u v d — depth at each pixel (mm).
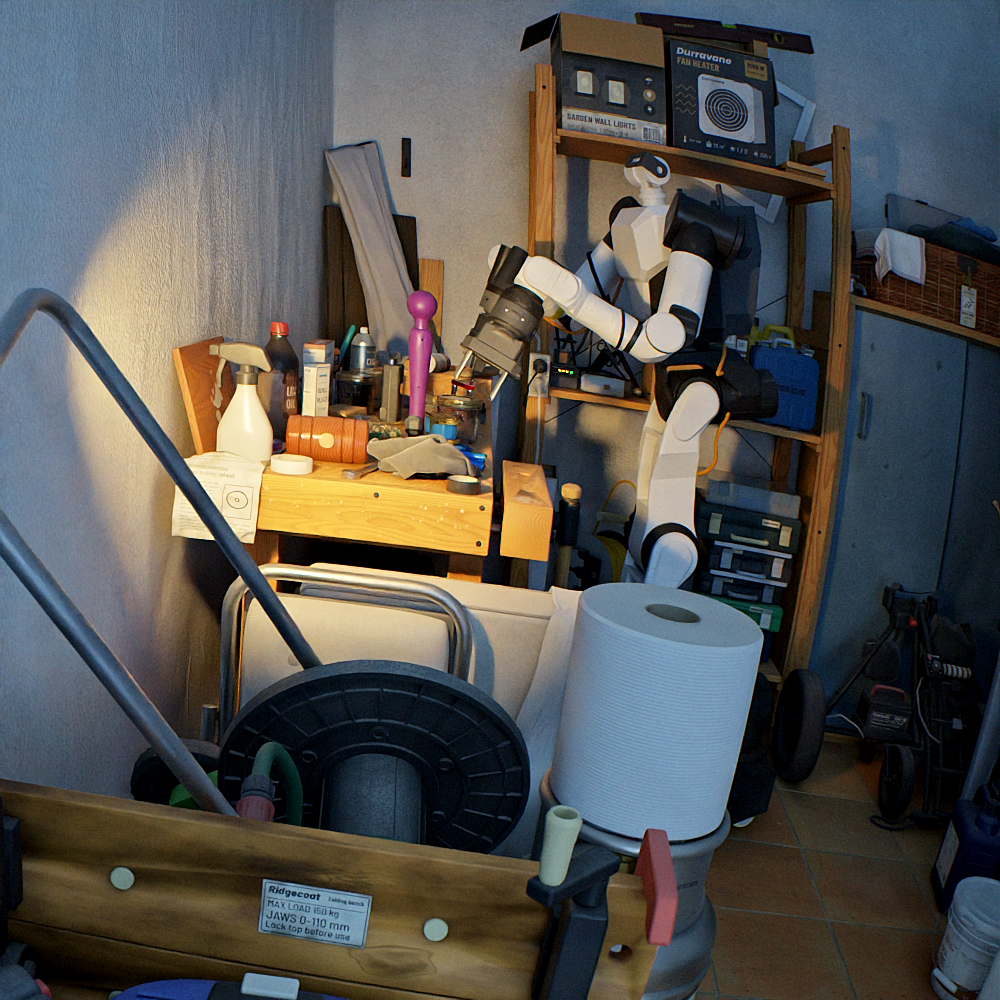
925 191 2356
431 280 3067
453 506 1548
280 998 774
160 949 920
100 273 1325
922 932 1900
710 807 1133
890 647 2464
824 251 2590
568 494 1635
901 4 2095
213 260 1828
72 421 1308
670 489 2152
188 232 1659
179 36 1477
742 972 1851
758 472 2948
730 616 1147
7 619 1219
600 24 2220
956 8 1996
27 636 1281
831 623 2686
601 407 3058
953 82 2136
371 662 1209
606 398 2589
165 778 1501
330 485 1597
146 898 903
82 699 1500
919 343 2281
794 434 2433
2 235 1045
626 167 1942
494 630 1495
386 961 855
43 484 1256
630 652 1094
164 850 880
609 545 2960
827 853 2232
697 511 2667
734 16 2374
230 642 1588
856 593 2625
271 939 880
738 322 1939
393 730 1257
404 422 2117
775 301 2706
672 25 2178
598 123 2351
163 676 1880
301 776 1340
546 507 1504
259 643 1560
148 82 1386
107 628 1556
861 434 2429
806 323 2709
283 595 1564
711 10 2396
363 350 2354
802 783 2565
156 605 1788
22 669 1282
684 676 1065
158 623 1813
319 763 1315
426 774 1290
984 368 2230
